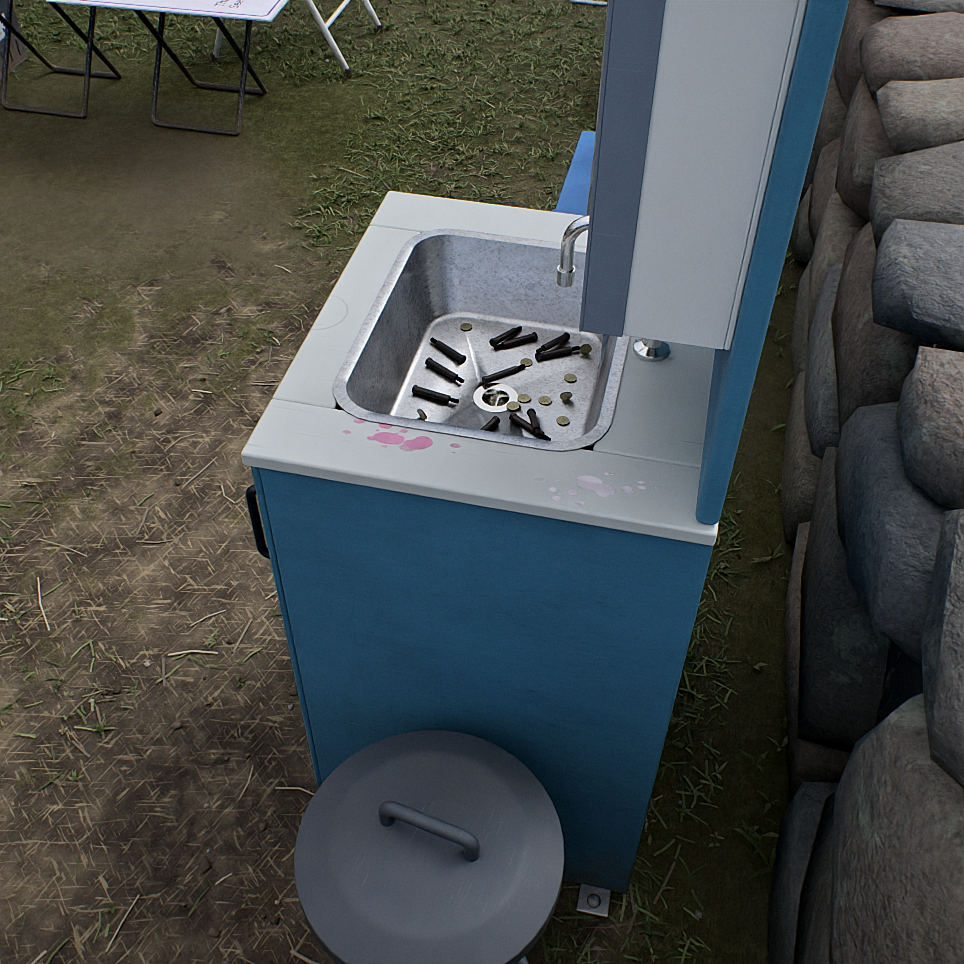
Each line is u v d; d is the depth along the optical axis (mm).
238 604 2106
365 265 1397
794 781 1770
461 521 1154
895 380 1700
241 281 2881
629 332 958
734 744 1895
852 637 1643
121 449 2415
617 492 1109
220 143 3416
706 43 765
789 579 2026
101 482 2341
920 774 1094
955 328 1485
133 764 1857
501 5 4223
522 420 1341
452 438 1164
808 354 2255
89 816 1788
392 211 1491
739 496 2327
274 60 3851
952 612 1116
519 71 3805
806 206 2892
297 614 1352
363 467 1131
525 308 1486
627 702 1323
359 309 1329
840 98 2792
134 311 2782
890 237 1653
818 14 711
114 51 3893
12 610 2086
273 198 3183
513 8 4173
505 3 4237
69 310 2782
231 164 3323
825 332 2125
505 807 1278
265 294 2840
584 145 2968
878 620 1347
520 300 1480
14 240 3012
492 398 1410
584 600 1201
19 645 2032
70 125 3493
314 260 2954
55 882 1708
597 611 1210
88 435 2447
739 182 834
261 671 1996
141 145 3403
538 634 1266
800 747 1742
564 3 4242
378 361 1319
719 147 817
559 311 1477
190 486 2334
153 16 4118
